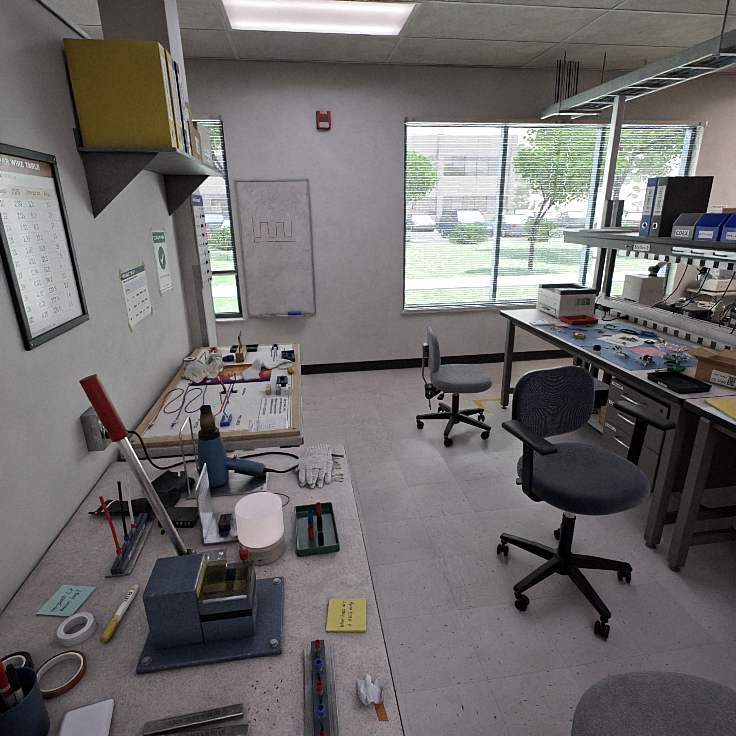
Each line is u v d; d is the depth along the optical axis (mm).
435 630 1815
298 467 1408
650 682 917
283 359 2327
